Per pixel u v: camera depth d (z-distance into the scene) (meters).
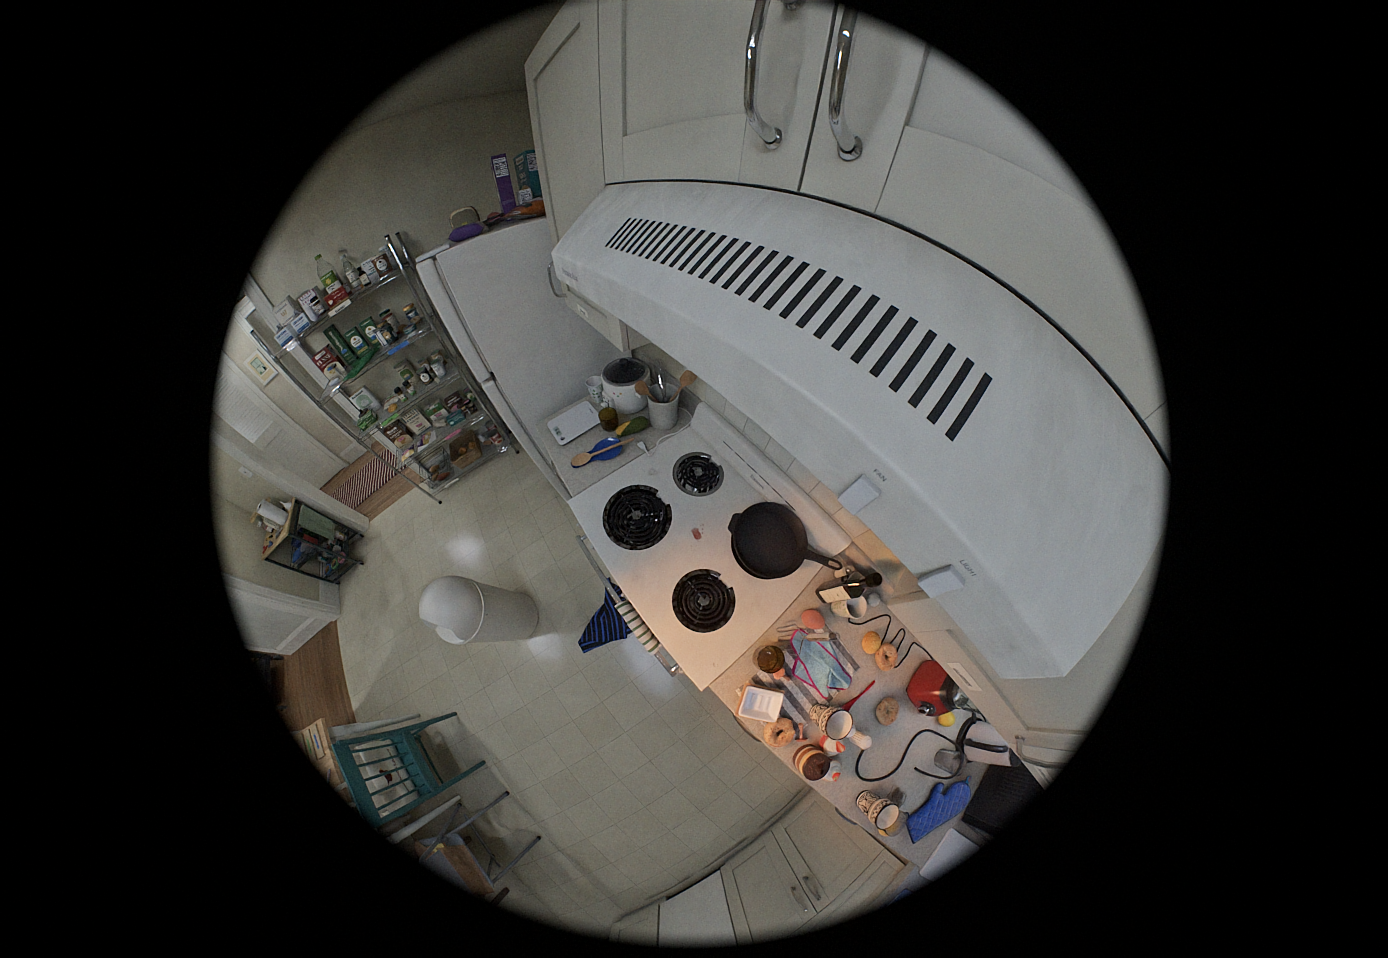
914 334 0.111
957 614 0.106
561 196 0.422
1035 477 0.073
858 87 0.056
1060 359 0.062
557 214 0.488
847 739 0.469
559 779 0.807
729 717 1.118
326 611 0.838
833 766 0.398
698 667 0.611
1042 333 0.068
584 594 1.479
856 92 0.060
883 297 0.120
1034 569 0.067
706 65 0.094
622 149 0.225
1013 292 0.083
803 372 0.142
